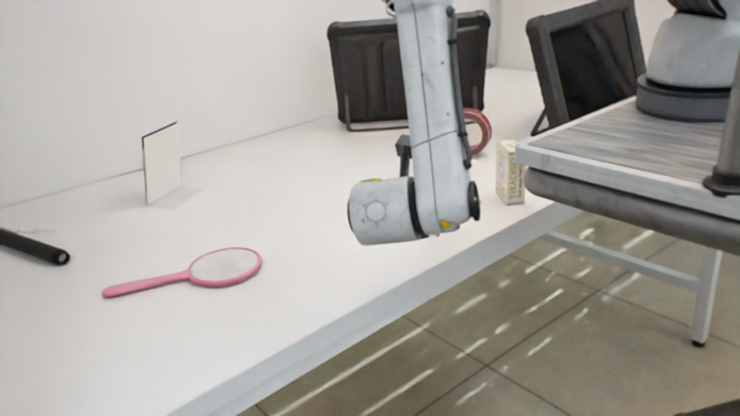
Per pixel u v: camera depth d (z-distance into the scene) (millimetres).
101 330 869
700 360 1898
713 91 884
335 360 1994
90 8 1312
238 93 1579
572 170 806
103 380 771
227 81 1550
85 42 1322
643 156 788
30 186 1328
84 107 1353
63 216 1243
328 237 1075
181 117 1497
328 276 953
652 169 748
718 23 858
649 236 2602
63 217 1239
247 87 1591
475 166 1335
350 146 1521
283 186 1309
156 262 1038
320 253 1023
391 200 704
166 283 964
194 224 1165
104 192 1348
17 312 930
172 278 965
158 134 1223
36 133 1308
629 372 1863
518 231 1092
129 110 1415
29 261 1076
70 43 1305
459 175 697
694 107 885
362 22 1512
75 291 972
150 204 1269
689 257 2432
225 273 964
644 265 1988
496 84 1974
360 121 1691
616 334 2027
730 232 685
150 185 1244
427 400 1802
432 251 1002
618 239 2595
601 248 2103
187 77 1481
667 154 788
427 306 2235
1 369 810
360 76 1569
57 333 872
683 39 896
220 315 877
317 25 1681
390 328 2129
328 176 1344
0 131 1268
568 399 1775
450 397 1807
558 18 1383
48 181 1347
